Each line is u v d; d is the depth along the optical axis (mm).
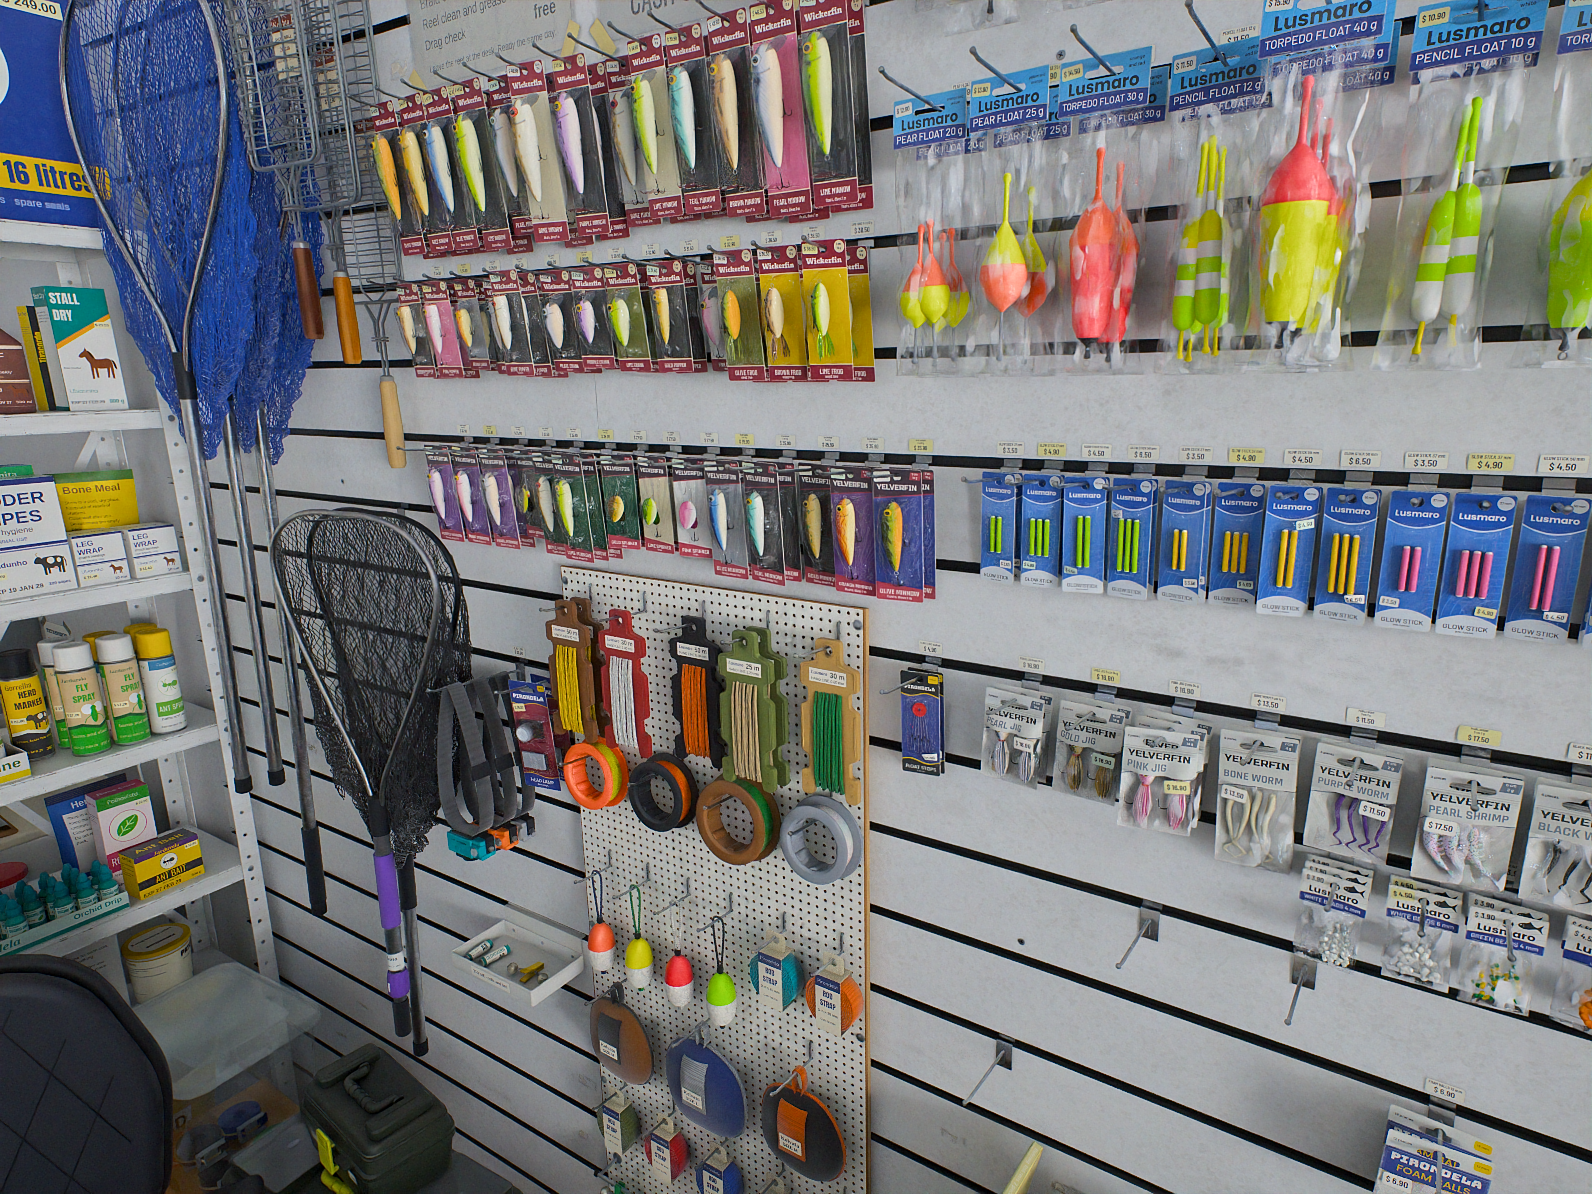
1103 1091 1065
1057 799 1020
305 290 1331
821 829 1187
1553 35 687
